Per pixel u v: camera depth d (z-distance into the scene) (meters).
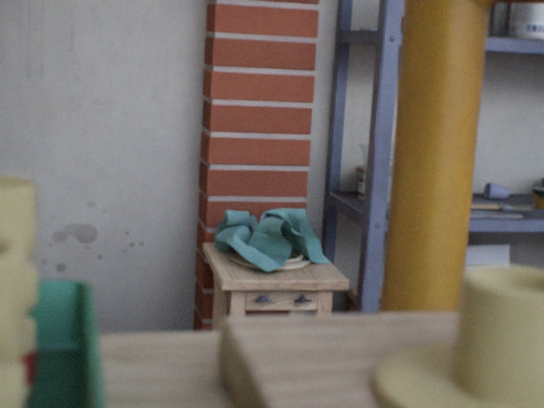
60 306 0.325
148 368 0.323
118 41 2.038
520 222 1.980
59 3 1.993
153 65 2.066
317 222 2.234
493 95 2.273
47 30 1.998
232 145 2.022
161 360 0.332
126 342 0.349
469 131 0.832
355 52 2.169
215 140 2.011
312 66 2.028
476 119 0.839
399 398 0.241
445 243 0.843
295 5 1.996
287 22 1.994
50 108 2.033
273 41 1.997
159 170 2.118
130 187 2.110
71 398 0.286
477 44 0.818
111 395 0.298
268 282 1.737
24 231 0.270
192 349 0.345
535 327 0.235
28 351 0.280
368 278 1.921
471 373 0.245
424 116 0.825
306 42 2.018
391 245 0.869
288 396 0.250
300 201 2.090
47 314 0.324
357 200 2.105
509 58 2.263
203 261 2.082
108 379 0.311
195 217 2.161
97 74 2.042
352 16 2.149
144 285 2.166
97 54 2.033
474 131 0.839
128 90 2.064
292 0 1.988
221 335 0.316
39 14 1.988
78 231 2.103
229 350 0.300
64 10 1.998
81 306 0.324
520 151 2.322
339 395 0.253
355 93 2.189
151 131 2.095
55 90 2.028
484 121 2.282
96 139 2.070
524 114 2.303
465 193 0.844
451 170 0.830
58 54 2.014
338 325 0.315
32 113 2.026
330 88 2.173
